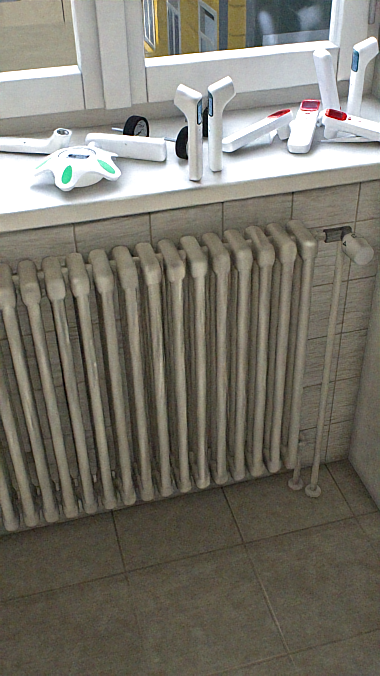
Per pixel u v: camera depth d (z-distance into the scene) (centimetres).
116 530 182.4
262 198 145.3
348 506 187.0
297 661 153.6
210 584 169.2
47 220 113.1
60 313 132.1
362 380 182.2
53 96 133.1
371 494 189.1
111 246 142.5
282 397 160.4
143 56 133.2
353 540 178.4
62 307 131.8
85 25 127.5
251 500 189.3
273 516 184.9
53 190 116.9
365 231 156.9
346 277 162.9
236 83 140.9
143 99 137.8
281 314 146.8
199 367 148.9
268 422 170.2
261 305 143.9
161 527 182.9
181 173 121.1
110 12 126.0
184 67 136.4
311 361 175.2
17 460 150.1
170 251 136.0
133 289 133.5
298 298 150.5
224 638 158.2
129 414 169.5
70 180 113.7
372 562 173.1
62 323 133.5
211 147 118.5
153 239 144.1
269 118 130.1
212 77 138.9
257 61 139.5
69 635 159.6
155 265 132.7
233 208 144.8
